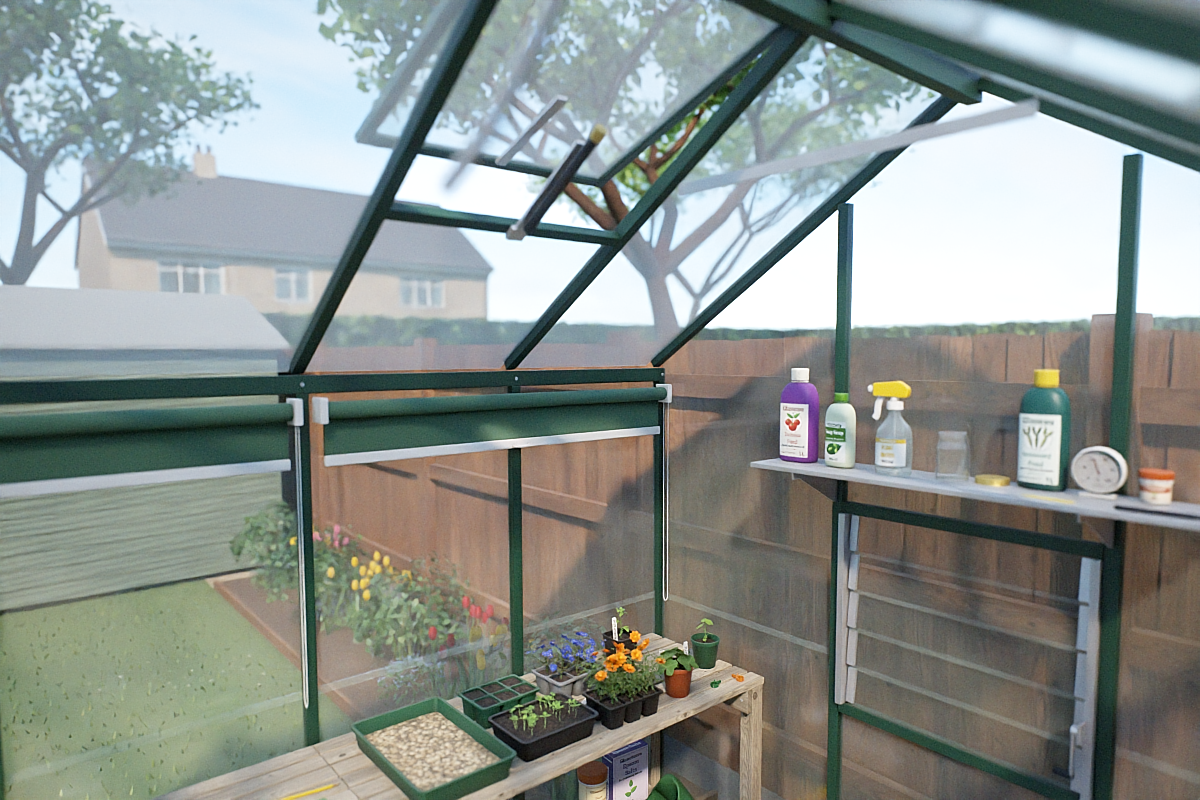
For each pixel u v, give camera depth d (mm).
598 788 2358
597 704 2009
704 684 2260
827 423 1986
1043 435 1627
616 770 2469
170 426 1630
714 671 2353
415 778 1728
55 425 1494
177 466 1673
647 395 2530
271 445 1799
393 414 1962
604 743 1920
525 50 524
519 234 1660
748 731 2298
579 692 2188
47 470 1523
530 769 1801
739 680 2278
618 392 2450
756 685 2288
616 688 2005
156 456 1646
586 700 2062
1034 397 1641
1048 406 1618
